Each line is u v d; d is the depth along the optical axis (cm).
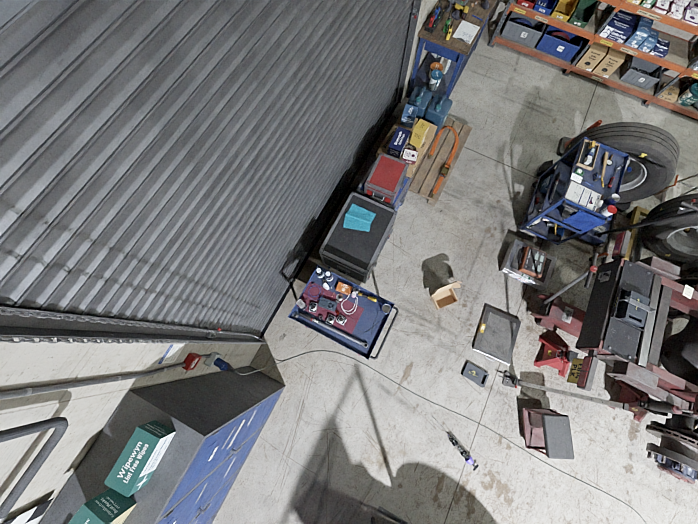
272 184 203.2
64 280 99.4
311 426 302.4
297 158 219.8
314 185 275.9
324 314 250.6
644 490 292.8
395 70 347.2
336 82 221.5
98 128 88.5
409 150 337.5
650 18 347.8
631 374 231.9
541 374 321.2
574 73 441.2
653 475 296.6
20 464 107.5
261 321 315.5
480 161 394.9
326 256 296.4
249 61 132.9
